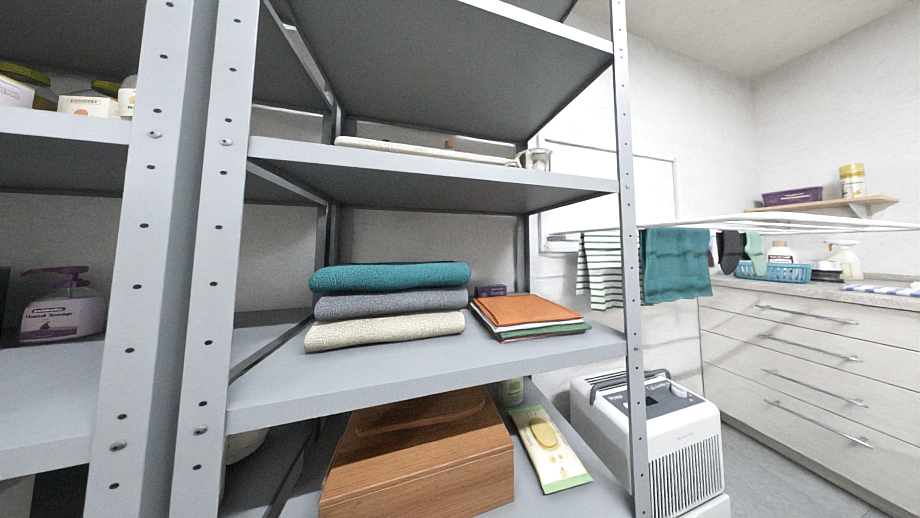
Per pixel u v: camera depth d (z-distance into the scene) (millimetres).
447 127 681
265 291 550
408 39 391
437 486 331
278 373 267
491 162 462
